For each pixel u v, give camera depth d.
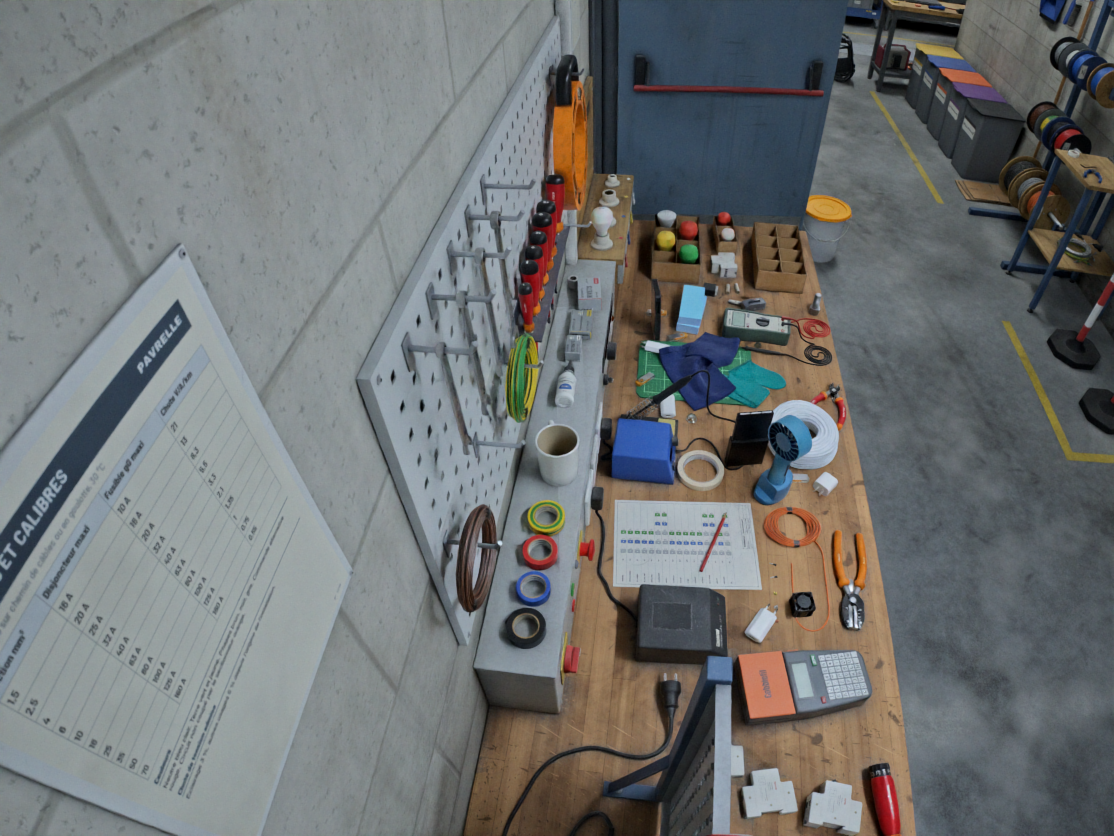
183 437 0.303
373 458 0.555
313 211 0.419
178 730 0.300
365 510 0.545
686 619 1.138
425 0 0.567
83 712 0.236
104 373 0.248
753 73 2.804
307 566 0.439
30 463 0.212
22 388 0.211
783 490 1.358
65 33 0.206
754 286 1.924
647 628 1.131
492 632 1.008
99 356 0.245
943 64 4.632
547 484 1.207
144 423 0.274
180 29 0.269
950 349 3.035
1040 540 2.268
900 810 0.945
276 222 0.376
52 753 0.217
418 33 0.561
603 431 1.421
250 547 0.367
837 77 5.609
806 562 1.284
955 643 2.019
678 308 1.861
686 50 2.746
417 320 0.638
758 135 3.025
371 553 0.563
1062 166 3.538
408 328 0.579
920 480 2.499
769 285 1.894
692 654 1.112
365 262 0.508
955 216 3.923
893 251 3.634
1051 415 2.709
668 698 1.080
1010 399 2.788
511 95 0.912
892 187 4.181
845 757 1.015
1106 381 2.849
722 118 2.973
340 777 0.510
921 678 1.948
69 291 0.229
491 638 1.001
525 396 0.986
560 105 1.153
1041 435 2.631
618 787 0.960
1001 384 2.857
